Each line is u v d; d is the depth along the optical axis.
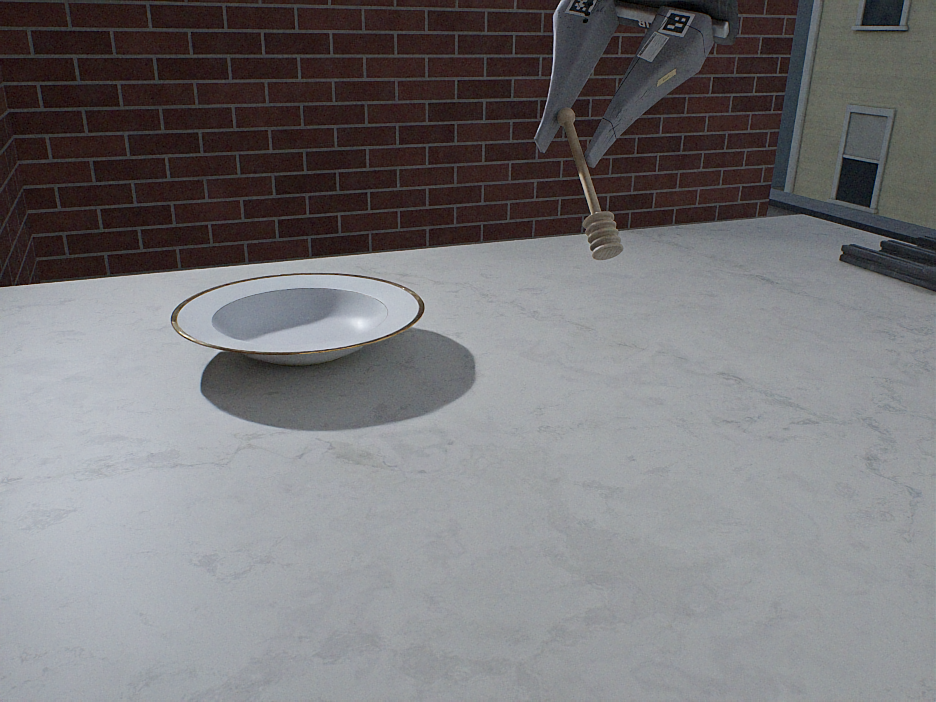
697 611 0.402
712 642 0.382
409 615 0.397
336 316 0.767
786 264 1.001
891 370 0.692
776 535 0.463
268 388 0.642
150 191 2.363
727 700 0.349
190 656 0.369
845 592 0.417
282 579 0.421
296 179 2.511
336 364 0.689
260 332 0.738
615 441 0.567
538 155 2.795
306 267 0.962
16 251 1.952
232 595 0.409
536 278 0.932
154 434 0.568
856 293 0.894
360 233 2.649
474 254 1.026
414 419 0.594
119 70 2.227
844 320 0.810
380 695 0.349
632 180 2.974
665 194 3.050
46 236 2.300
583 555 0.444
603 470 0.529
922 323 0.804
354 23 2.417
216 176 2.418
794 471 0.531
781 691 0.354
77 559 0.435
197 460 0.535
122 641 0.378
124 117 2.271
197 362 0.689
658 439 0.570
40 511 0.477
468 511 0.482
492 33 2.586
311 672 0.361
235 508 0.482
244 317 0.741
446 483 0.512
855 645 0.381
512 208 2.828
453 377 0.666
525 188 2.820
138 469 0.523
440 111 2.610
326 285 0.784
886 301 0.869
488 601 0.407
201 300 0.728
